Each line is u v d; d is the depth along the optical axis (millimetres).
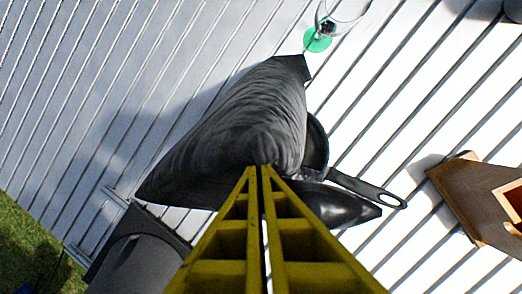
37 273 1747
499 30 372
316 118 410
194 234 539
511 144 380
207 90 490
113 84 546
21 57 602
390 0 402
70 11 550
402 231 428
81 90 562
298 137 157
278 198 67
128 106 536
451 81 392
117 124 547
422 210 418
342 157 448
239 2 460
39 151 608
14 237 1785
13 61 602
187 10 485
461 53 385
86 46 548
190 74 496
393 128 417
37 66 586
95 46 549
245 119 131
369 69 418
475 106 387
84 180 583
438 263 419
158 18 501
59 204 607
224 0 466
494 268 406
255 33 458
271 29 450
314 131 430
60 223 612
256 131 111
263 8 450
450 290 419
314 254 56
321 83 438
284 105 182
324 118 442
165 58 505
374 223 438
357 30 417
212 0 472
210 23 477
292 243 56
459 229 407
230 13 466
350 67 435
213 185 145
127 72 529
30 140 617
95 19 537
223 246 61
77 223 599
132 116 536
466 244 407
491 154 392
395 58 407
